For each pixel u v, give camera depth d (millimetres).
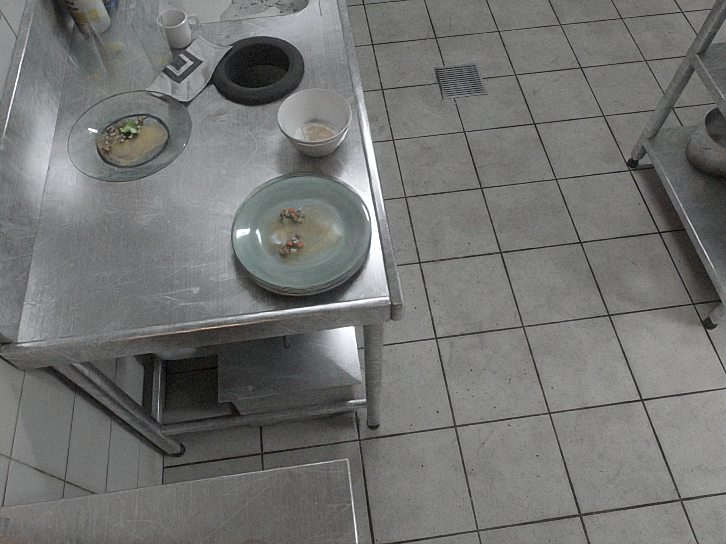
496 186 2269
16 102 1108
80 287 1060
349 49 1356
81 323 1023
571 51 2654
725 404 1820
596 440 1771
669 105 2019
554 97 2508
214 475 1738
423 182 2286
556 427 1793
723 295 1837
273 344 1575
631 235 2144
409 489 1708
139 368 1660
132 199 1159
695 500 1680
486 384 1866
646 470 1724
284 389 1510
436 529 1653
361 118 1244
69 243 1109
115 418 1446
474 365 1899
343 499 849
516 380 1871
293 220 1082
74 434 1223
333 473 868
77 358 1031
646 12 2784
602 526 1649
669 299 2008
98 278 1069
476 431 1791
